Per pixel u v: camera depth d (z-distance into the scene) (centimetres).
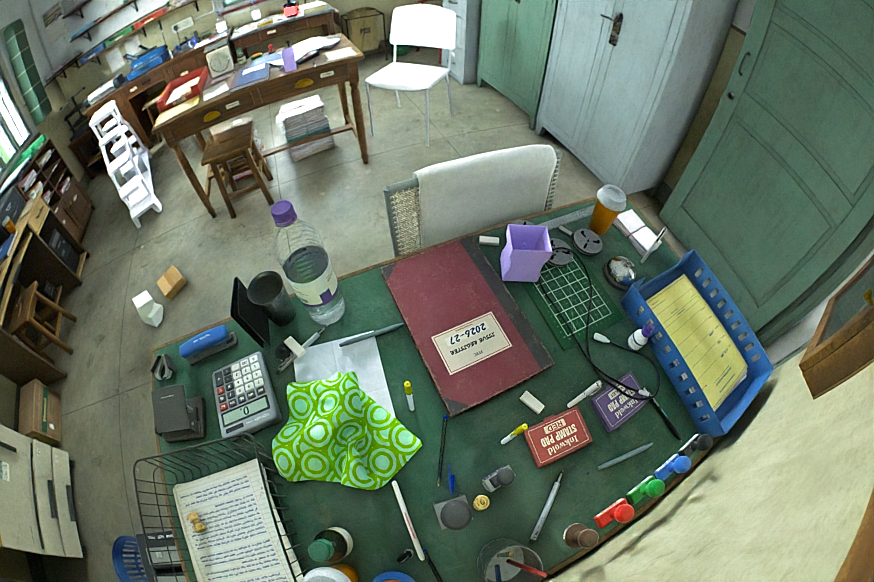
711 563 19.2
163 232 190.2
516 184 79.6
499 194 80.0
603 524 38.5
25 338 109.6
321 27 289.8
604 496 48.1
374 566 43.7
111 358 140.5
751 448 36.1
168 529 98.0
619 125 156.8
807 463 18.4
